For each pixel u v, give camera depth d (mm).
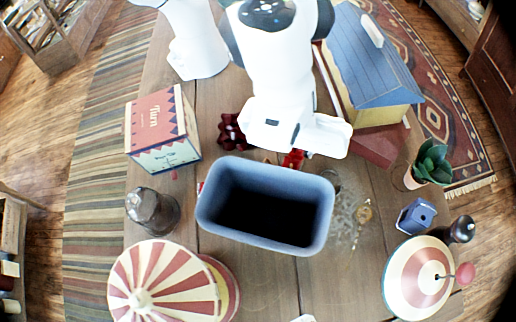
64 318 1141
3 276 989
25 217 1285
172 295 286
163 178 610
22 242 1199
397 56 482
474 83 1327
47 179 1627
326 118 385
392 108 489
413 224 421
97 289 1218
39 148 1795
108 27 2438
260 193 513
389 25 1805
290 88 317
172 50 738
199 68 703
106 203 1453
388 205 505
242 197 558
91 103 1874
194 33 598
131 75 1923
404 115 548
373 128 549
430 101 1438
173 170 577
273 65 280
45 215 1490
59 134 1807
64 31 1956
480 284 897
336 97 594
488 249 969
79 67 2184
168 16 549
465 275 215
